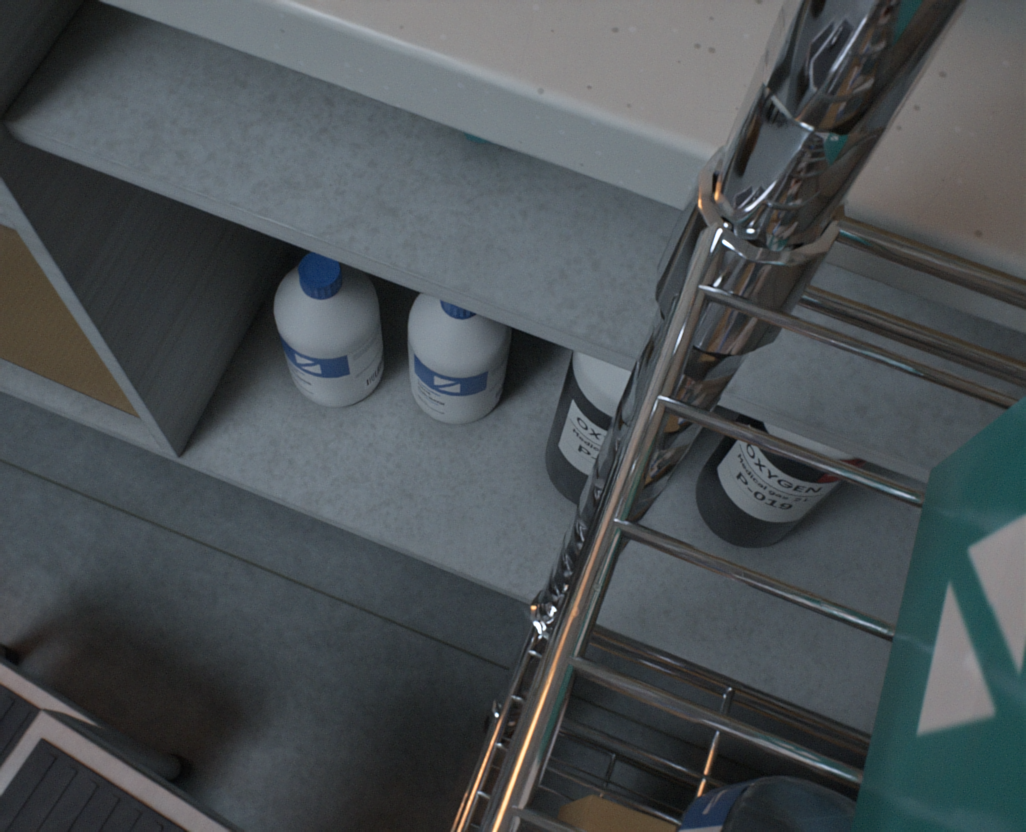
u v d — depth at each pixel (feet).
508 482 3.552
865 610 3.449
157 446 3.540
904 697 0.554
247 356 3.677
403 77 1.054
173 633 3.695
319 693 3.644
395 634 3.731
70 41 2.080
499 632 3.751
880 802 0.536
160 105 2.035
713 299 0.687
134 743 2.924
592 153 1.046
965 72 1.033
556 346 3.749
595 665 0.595
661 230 1.985
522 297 1.918
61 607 3.710
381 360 3.560
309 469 3.536
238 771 3.538
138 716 3.587
